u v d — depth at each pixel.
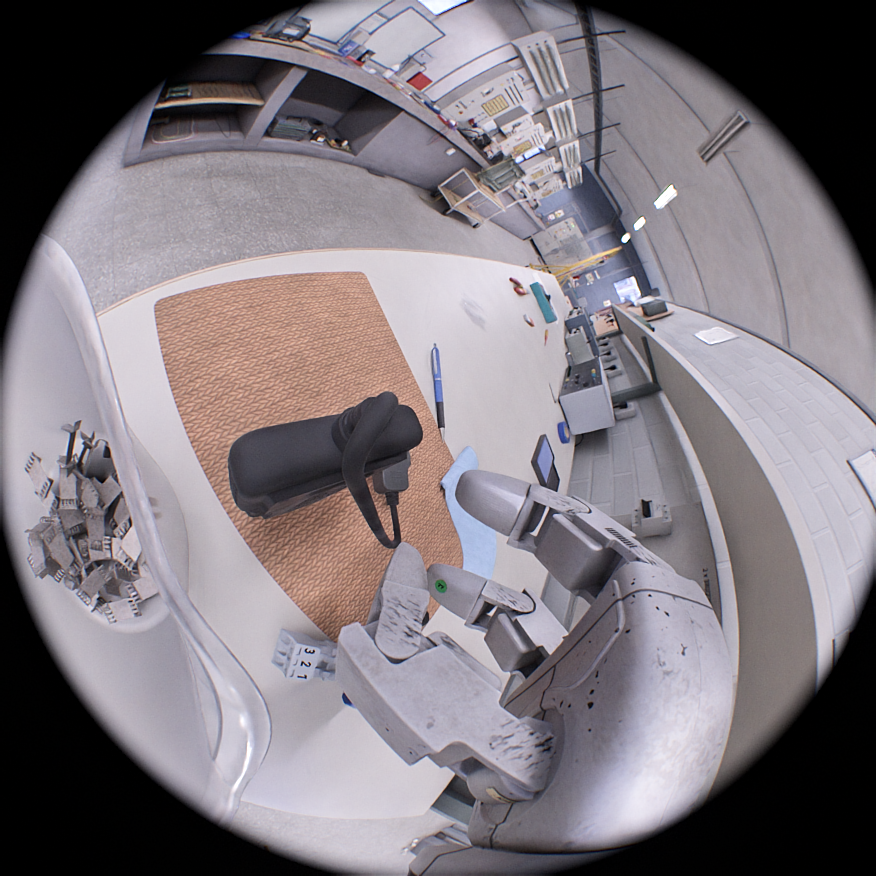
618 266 7.520
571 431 0.839
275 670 0.119
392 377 0.283
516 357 0.603
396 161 1.698
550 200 7.246
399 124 1.170
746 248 1.265
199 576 0.108
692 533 0.350
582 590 0.077
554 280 1.919
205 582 0.110
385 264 0.315
